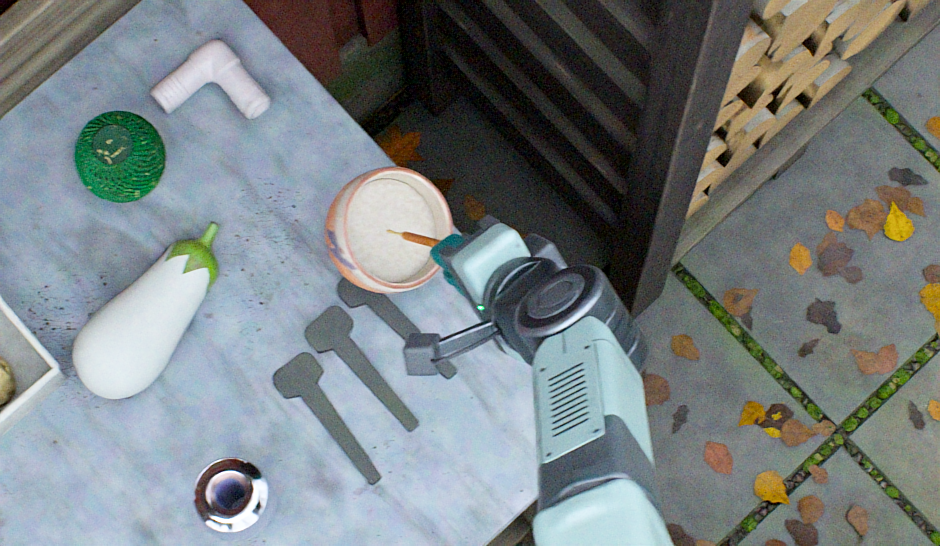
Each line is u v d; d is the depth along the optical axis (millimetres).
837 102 2562
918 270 2621
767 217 2642
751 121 2375
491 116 2500
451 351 1434
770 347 2599
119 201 1752
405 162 2666
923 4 2573
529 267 1435
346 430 1724
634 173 2076
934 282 2614
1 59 1716
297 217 1779
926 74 2686
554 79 2145
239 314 1758
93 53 1820
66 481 1725
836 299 2613
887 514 2545
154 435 1734
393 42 2540
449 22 2337
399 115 2685
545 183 2658
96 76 1814
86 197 1787
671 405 2583
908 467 2558
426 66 2503
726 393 2585
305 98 1806
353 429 1732
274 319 1757
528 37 2146
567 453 1216
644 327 2608
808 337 2601
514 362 1744
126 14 1828
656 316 2612
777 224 2639
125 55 1819
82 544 1712
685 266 2627
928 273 2617
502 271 1435
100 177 1724
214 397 1741
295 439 1731
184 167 1792
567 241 2638
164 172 1791
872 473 2558
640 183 2084
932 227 2635
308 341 1743
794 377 2588
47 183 1790
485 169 2664
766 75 2207
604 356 1285
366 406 1737
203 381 1744
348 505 1716
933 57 2692
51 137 1801
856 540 2538
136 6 1830
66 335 1756
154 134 1742
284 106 1804
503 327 1416
